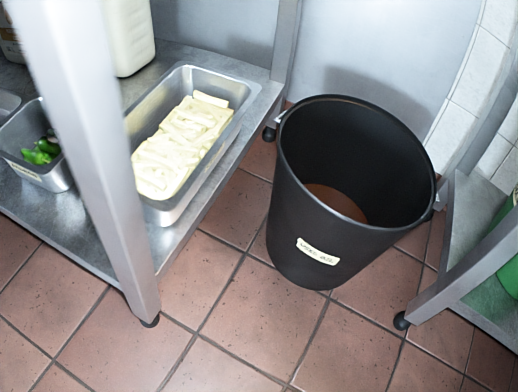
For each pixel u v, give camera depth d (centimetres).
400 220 53.2
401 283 64.8
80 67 20.4
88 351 68.3
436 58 47.0
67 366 67.2
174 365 64.9
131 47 73.0
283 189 53.0
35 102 64.2
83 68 20.6
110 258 45.1
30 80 85.1
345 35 58.6
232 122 53.6
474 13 32.8
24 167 54.5
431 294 47.5
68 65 19.5
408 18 45.5
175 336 67.6
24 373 67.4
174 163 55.3
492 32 31.9
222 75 60.4
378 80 61.1
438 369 53.1
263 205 80.0
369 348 59.4
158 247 55.4
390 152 55.1
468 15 34.3
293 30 59.9
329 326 63.5
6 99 74.9
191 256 76.0
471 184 52.1
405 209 52.2
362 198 66.9
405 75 55.3
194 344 66.3
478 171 55.3
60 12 16.8
